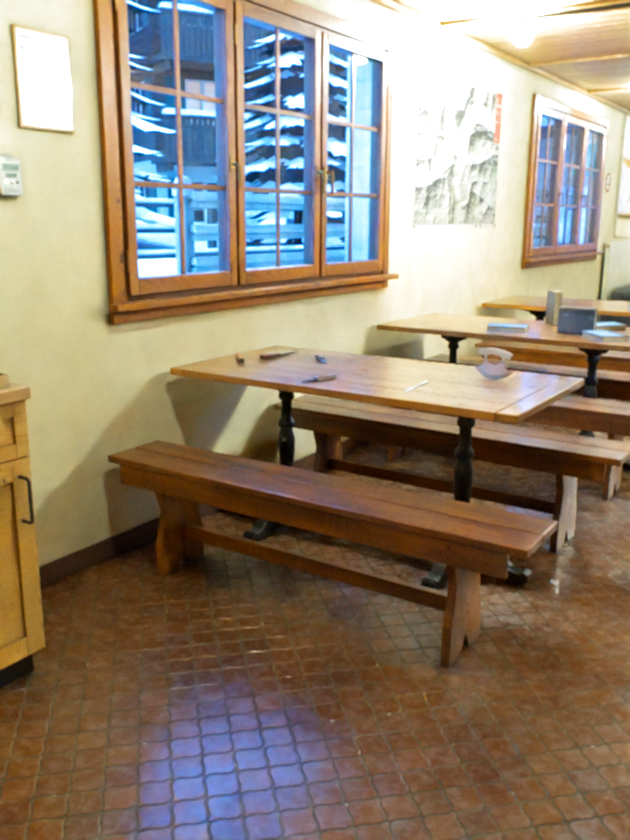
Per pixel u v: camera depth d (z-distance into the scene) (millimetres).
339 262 4454
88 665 2538
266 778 2028
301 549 3433
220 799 1954
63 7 2800
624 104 8493
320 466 4044
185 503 3224
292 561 2937
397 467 4574
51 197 2866
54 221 2890
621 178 9243
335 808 1926
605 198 8725
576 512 3886
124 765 2076
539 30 5196
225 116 3525
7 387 2217
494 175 6123
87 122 2950
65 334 2999
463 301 5973
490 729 2228
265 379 3161
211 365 3455
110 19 2935
